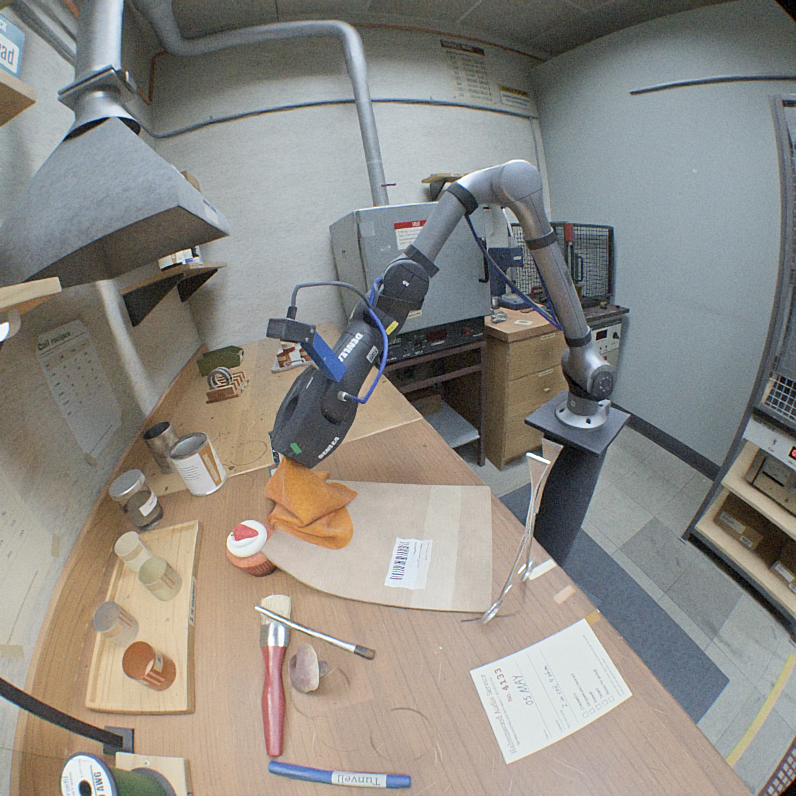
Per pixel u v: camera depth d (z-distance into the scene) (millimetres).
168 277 759
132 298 751
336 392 412
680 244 1043
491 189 385
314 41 976
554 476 581
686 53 408
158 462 607
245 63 944
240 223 1347
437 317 1210
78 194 231
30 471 302
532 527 240
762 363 544
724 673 396
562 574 311
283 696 225
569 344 483
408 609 318
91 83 221
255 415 817
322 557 389
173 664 245
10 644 135
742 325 845
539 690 200
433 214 398
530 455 201
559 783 110
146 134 889
